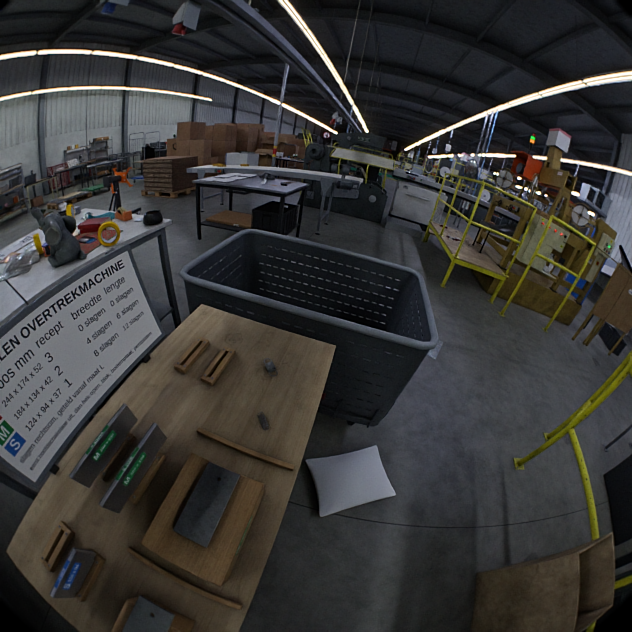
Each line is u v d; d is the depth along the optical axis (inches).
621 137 111.92
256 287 62.47
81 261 29.75
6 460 4.90
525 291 115.04
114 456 12.57
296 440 17.89
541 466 41.17
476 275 140.98
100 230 32.29
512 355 80.29
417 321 41.50
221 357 22.96
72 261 29.34
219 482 11.50
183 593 6.79
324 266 54.35
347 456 42.61
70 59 126.11
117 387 46.81
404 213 205.29
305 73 72.04
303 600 21.05
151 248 105.35
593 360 85.66
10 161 131.86
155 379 19.67
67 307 10.88
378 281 52.90
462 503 36.44
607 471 32.42
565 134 71.52
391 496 37.18
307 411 20.27
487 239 135.04
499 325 97.37
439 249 172.42
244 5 25.45
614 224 166.24
